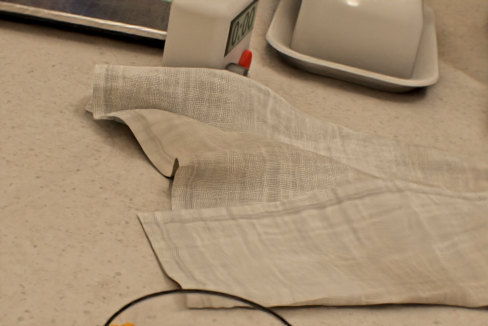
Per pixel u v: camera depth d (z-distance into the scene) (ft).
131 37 1.916
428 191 1.516
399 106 1.890
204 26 1.571
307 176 1.484
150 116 1.545
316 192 1.472
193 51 1.600
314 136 1.660
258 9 2.249
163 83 1.580
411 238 1.407
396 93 1.946
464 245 1.396
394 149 1.662
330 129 1.681
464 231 1.417
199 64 1.607
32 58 1.788
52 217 1.333
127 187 1.439
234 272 1.275
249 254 1.324
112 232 1.327
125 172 1.477
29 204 1.352
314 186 1.478
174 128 1.549
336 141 1.665
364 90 1.929
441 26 2.392
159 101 1.591
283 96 1.832
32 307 1.154
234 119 1.584
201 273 1.259
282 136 1.633
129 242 1.313
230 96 1.585
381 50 1.919
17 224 1.303
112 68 1.589
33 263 1.232
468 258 1.379
